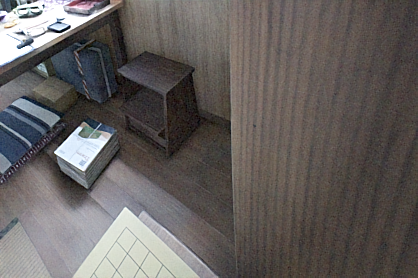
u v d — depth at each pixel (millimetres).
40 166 1458
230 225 1021
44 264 1036
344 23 161
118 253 360
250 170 263
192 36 1345
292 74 195
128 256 355
